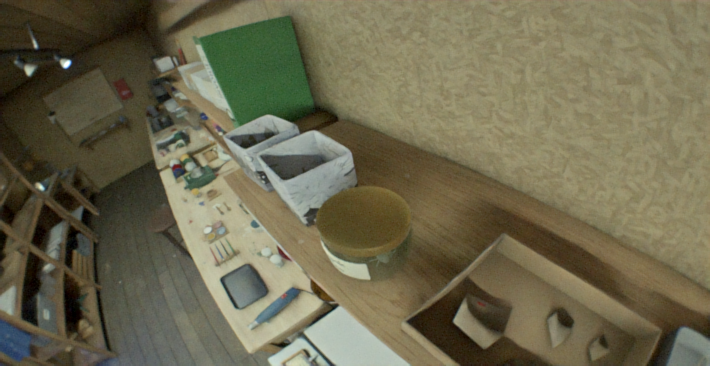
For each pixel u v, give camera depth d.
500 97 0.234
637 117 0.144
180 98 1.843
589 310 0.159
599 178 0.200
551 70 0.179
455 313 0.184
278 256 0.995
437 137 0.337
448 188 0.303
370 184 0.324
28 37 0.586
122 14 1.318
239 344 1.435
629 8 0.100
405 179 0.324
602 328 0.143
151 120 2.647
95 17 1.010
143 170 3.419
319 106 0.515
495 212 0.265
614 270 0.183
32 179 2.014
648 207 0.169
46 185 1.894
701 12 0.057
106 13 1.056
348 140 0.412
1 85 1.012
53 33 0.804
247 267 1.028
